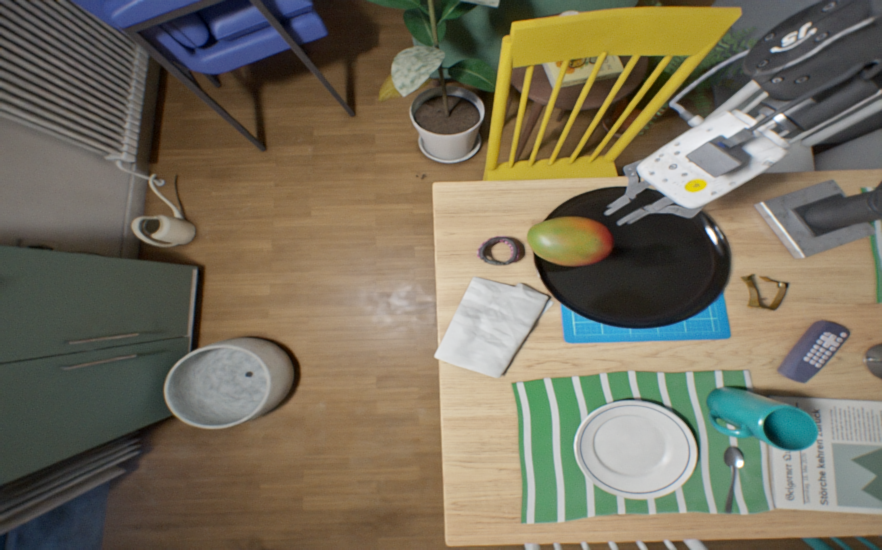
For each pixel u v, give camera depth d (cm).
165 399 104.0
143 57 125.7
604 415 46.5
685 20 45.6
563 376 49.2
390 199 132.6
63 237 106.3
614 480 45.2
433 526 112.8
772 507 45.7
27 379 73.8
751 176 28.9
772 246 52.2
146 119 135.9
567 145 135.8
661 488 44.6
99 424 87.6
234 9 87.3
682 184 32.4
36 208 99.9
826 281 51.2
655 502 46.0
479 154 135.5
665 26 46.7
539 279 51.6
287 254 129.2
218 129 138.5
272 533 112.9
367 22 146.5
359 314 125.1
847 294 50.8
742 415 41.4
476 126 111.2
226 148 137.0
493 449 47.6
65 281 81.7
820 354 47.2
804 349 47.6
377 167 135.0
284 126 138.4
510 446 47.6
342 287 126.8
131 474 116.4
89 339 83.2
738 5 109.1
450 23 98.8
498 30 102.1
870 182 53.8
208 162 136.0
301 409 119.6
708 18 45.2
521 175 85.7
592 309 50.1
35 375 75.2
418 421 118.5
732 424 43.5
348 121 138.5
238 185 134.2
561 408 48.3
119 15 72.9
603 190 52.8
